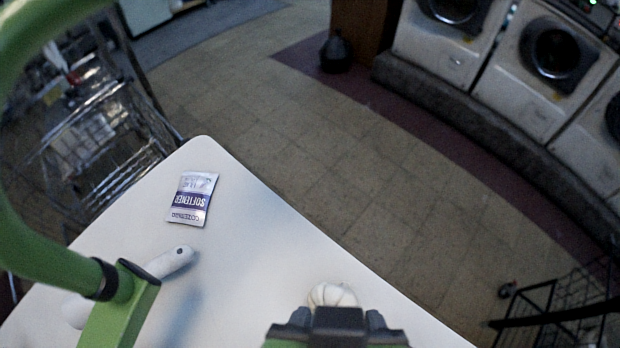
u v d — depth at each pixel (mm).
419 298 1035
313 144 1520
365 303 279
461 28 1193
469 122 1526
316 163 1442
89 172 1361
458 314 980
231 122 1612
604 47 634
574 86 890
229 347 244
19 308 209
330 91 1810
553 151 1235
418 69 1647
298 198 1316
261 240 321
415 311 272
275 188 1345
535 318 584
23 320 201
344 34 1927
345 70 1979
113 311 135
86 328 123
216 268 297
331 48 1766
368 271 302
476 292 1034
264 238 323
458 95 1507
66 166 862
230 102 1725
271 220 337
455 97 1493
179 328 250
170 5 2555
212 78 1899
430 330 257
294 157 1462
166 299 268
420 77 1590
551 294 645
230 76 1909
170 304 265
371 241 1195
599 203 1051
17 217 62
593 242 1131
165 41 2371
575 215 1204
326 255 313
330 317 129
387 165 1450
